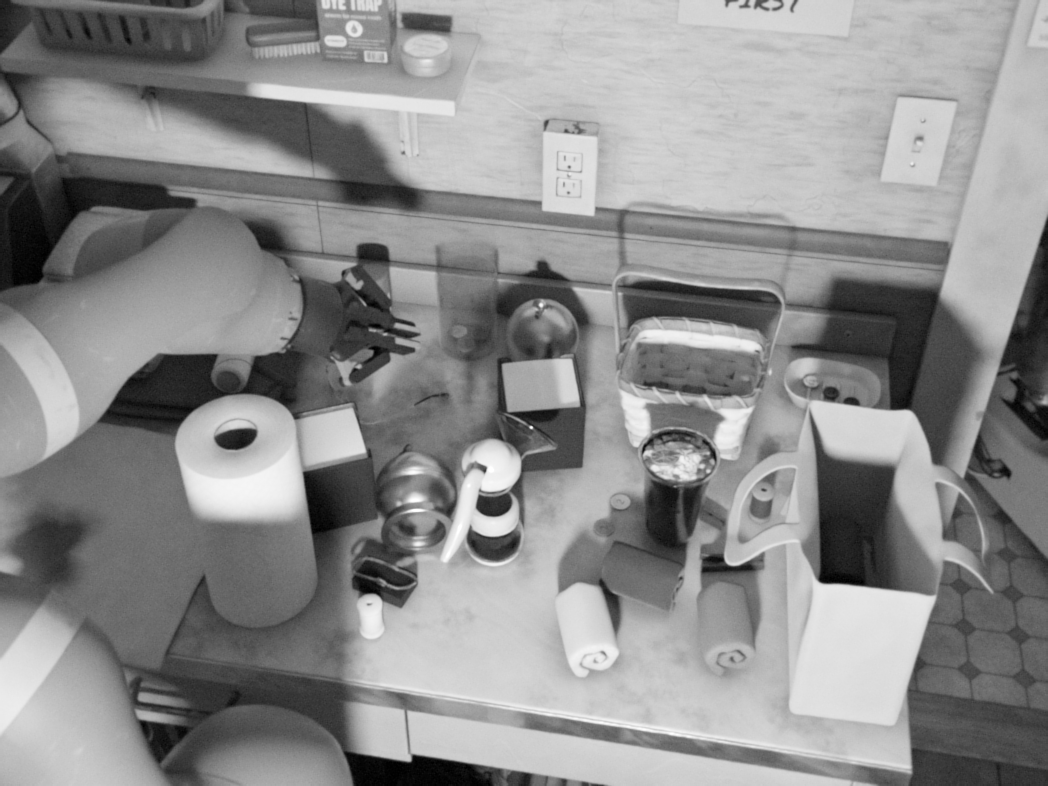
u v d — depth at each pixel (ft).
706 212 5.660
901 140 5.260
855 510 5.079
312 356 5.936
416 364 5.895
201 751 3.374
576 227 5.812
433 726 4.935
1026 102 5.019
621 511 5.242
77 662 3.209
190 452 4.414
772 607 4.890
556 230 5.860
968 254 5.491
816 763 4.460
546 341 5.597
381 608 4.726
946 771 7.762
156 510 5.239
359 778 6.665
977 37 4.957
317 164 5.862
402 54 5.043
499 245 5.970
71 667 3.193
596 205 5.737
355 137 5.734
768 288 5.033
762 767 4.727
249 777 3.304
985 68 5.029
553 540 5.131
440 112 4.964
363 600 4.737
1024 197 5.277
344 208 6.000
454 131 5.624
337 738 5.092
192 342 3.985
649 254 5.855
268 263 4.179
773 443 5.522
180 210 3.977
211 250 3.832
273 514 4.495
